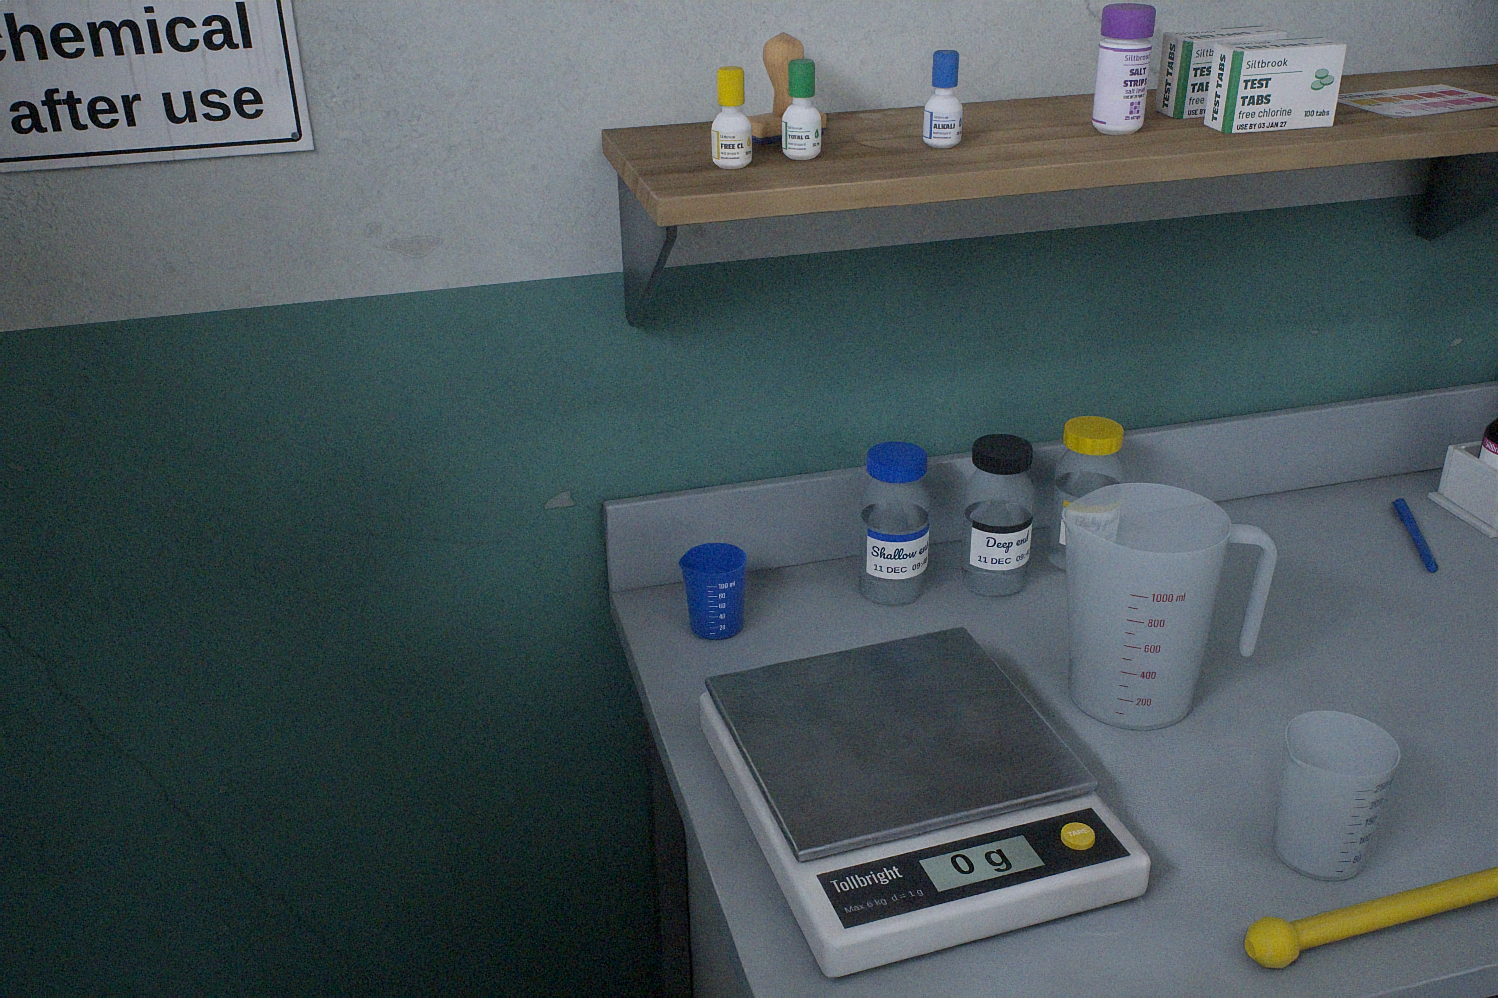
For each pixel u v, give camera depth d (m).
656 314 1.200
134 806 1.277
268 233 1.085
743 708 1.035
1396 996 0.865
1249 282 1.347
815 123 1.004
